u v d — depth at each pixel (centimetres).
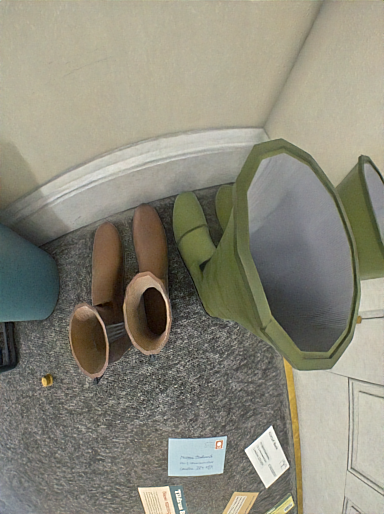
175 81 23.9
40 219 34.6
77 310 24.2
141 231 44.4
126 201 46.3
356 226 13.4
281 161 10.8
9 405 30.2
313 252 13.5
